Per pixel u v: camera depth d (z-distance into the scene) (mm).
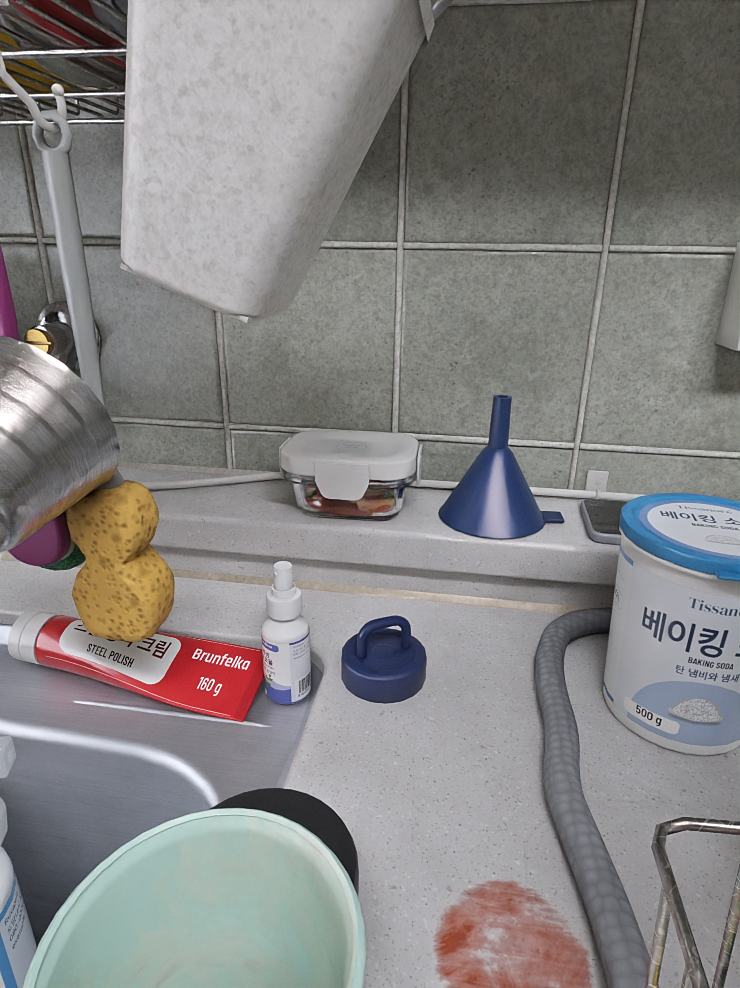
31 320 572
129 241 254
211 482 559
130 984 151
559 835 290
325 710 379
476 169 470
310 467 467
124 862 143
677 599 317
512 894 272
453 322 513
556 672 388
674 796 323
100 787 395
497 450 475
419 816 309
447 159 470
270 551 499
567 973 242
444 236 491
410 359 530
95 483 299
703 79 428
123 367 575
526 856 289
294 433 574
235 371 560
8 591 505
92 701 416
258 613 480
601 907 249
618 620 360
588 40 430
